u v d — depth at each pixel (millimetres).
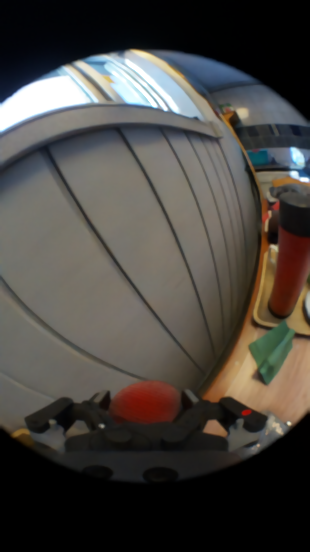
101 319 164
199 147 284
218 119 504
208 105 416
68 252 131
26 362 94
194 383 498
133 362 209
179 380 359
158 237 212
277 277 193
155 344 240
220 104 719
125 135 145
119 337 185
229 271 494
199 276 312
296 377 81
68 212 124
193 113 296
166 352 270
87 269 147
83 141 111
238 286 655
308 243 98
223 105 676
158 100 283
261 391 121
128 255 181
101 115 99
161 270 224
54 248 120
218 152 391
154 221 203
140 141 163
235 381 178
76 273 139
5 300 85
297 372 88
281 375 116
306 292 192
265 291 296
